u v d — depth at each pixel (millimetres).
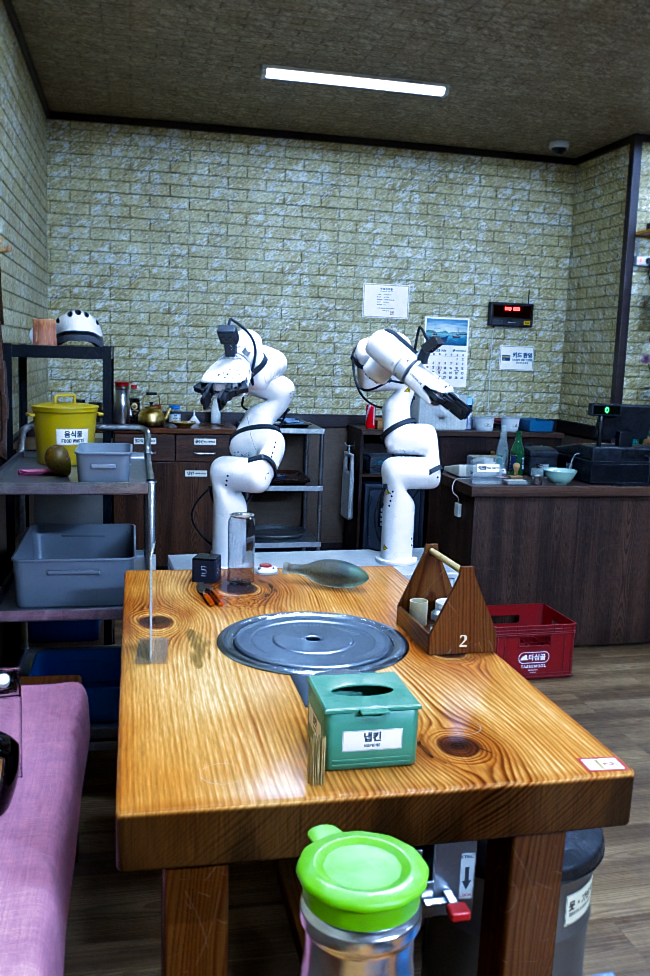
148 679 1490
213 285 5164
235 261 5169
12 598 2514
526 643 3655
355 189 5252
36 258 4387
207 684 1478
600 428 3872
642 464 3897
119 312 5079
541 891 1292
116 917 1955
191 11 3311
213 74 4079
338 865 557
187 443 4797
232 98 4465
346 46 3643
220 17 3364
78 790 1825
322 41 3594
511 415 5702
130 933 1902
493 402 5665
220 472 2385
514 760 1235
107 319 5064
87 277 5003
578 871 1481
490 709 1414
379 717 1183
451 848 1173
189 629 1766
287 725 1327
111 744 2446
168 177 5011
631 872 2199
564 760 1239
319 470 4988
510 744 1286
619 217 5031
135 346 5125
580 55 3631
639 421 3951
